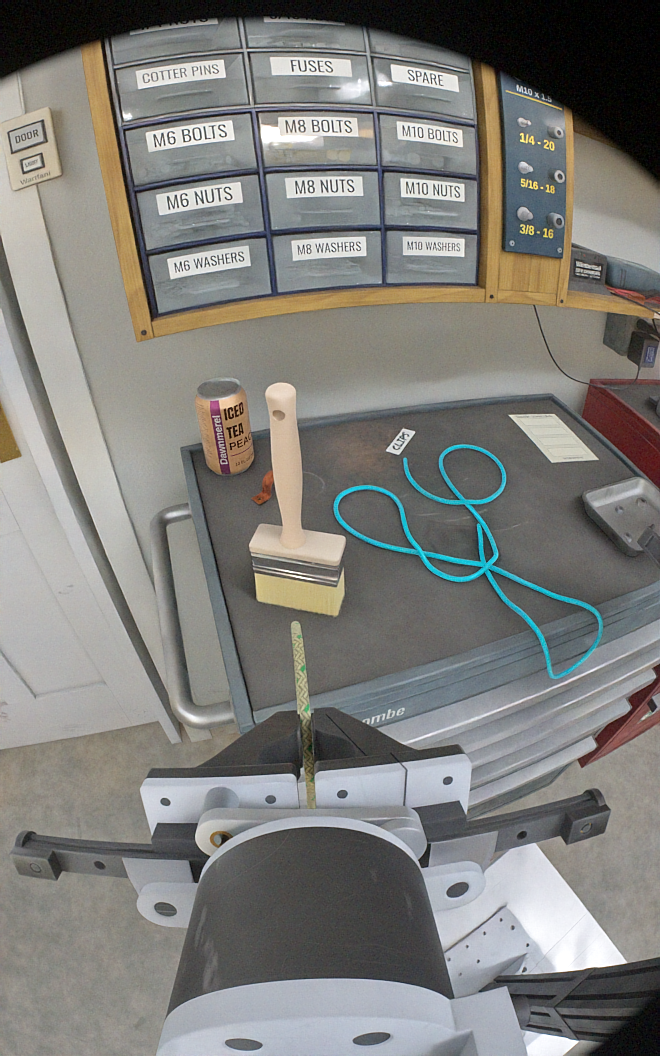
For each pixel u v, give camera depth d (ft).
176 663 1.816
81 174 1.430
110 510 2.668
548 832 0.381
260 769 0.444
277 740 0.575
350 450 2.285
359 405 2.558
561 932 1.875
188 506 2.421
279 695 1.478
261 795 0.423
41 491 2.796
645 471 2.291
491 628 1.546
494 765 2.238
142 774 4.472
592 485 1.991
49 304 1.807
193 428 2.461
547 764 2.639
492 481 2.053
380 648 1.549
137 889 0.385
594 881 3.148
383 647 1.550
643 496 1.892
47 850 0.416
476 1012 0.183
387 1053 0.178
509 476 2.069
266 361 2.280
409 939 0.232
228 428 2.030
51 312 1.836
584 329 2.365
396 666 1.498
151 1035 2.771
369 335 2.269
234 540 1.945
